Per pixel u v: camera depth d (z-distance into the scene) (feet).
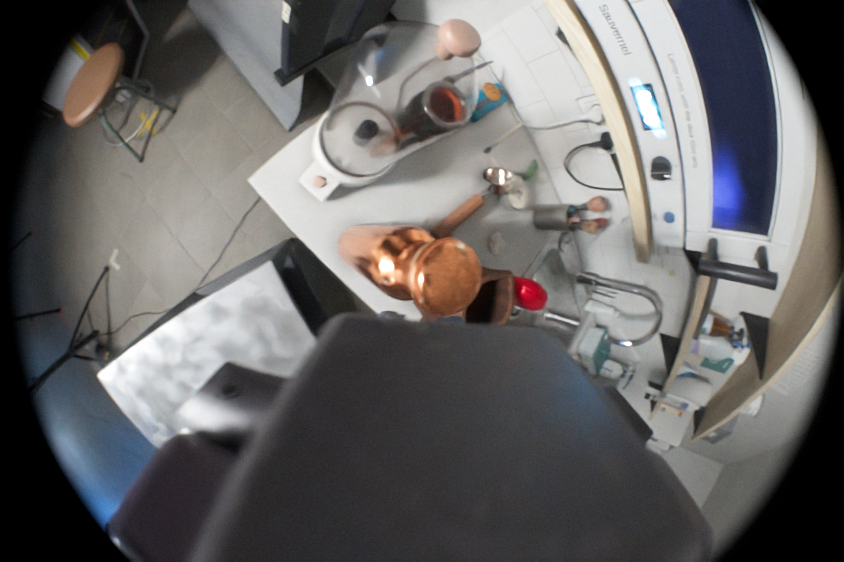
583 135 1.582
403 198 1.481
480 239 1.824
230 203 3.120
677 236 0.770
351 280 1.396
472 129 1.656
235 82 2.688
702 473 2.185
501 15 1.192
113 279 1.965
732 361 1.062
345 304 4.344
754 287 0.835
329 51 1.664
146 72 1.558
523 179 1.941
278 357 1.260
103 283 1.813
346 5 1.776
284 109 3.080
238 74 2.670
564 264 2.484
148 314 2.444
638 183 0.782
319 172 1.126
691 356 1.611
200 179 2.777
